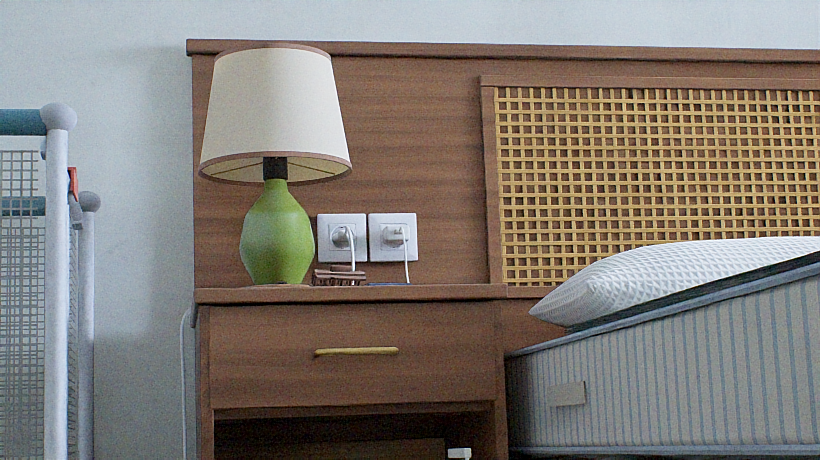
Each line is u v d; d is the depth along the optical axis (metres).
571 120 2.418
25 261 2.229
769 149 2.473
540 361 1.913
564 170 2.396
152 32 2.332
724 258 1.963
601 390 1.643
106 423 2.208
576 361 1.743
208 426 1.843
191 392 2.241
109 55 2.312
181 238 2.281
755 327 1.208
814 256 1.125
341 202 2.318
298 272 2.037
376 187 2.333
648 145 2.433
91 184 2.269
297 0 2.388
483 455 1.989
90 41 2.310
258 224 2.026
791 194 2.466
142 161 2.291
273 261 2.015
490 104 2.386
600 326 1.626
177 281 2.268
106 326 2.235
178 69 2.329
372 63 2.370
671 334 1.411
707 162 2.448
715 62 2.487
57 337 1.594
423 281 2.320
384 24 2.409
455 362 1.918
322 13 2.392
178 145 2.307
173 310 2.258
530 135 2.395
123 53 2.316
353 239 2.300
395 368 1.901
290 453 2.225
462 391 1.913
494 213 2.354
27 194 2.248
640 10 2.502
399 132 2.357
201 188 2.279
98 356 2.224
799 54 2.505
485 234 2.354
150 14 2.336
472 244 2.347
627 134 2.429
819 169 2.485
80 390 2.152
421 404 1.921
